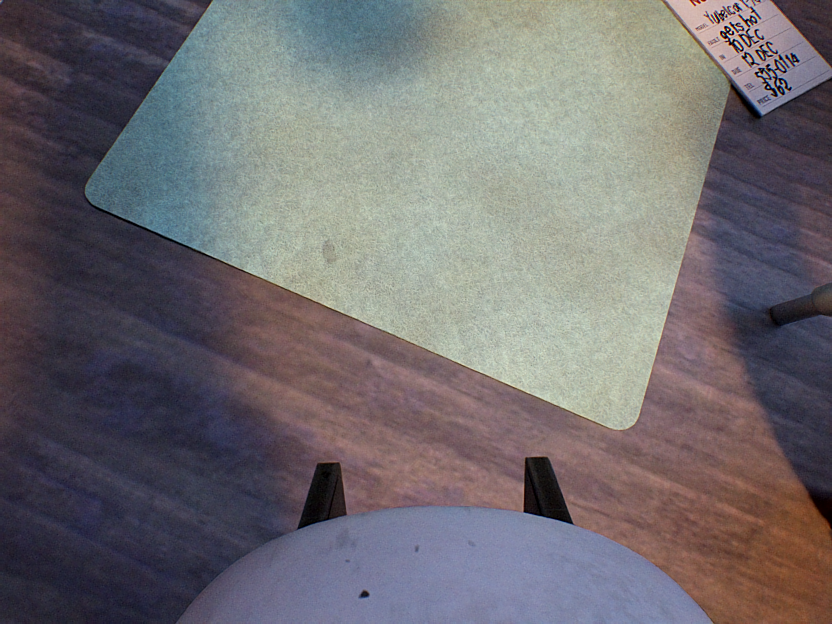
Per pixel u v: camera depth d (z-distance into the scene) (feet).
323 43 0.848
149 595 0.619
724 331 0.763
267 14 0.857
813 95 0.897
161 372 0.692
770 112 0.880
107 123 0.790
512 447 0.696
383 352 0.720
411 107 0.826
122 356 0.695
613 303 0.756
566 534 0.193
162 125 0.787
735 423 0.726
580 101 0.851
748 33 0.907
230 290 0.730
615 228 0.790
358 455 0.680
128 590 0.619
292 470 0.669
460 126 0.822
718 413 0.728
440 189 0.788
